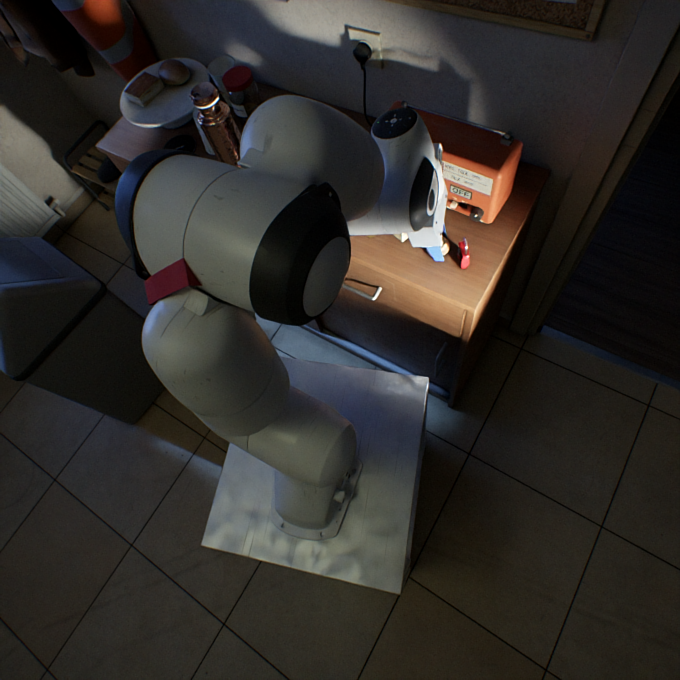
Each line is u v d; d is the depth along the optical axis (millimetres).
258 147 395
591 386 1673
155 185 369
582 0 752
